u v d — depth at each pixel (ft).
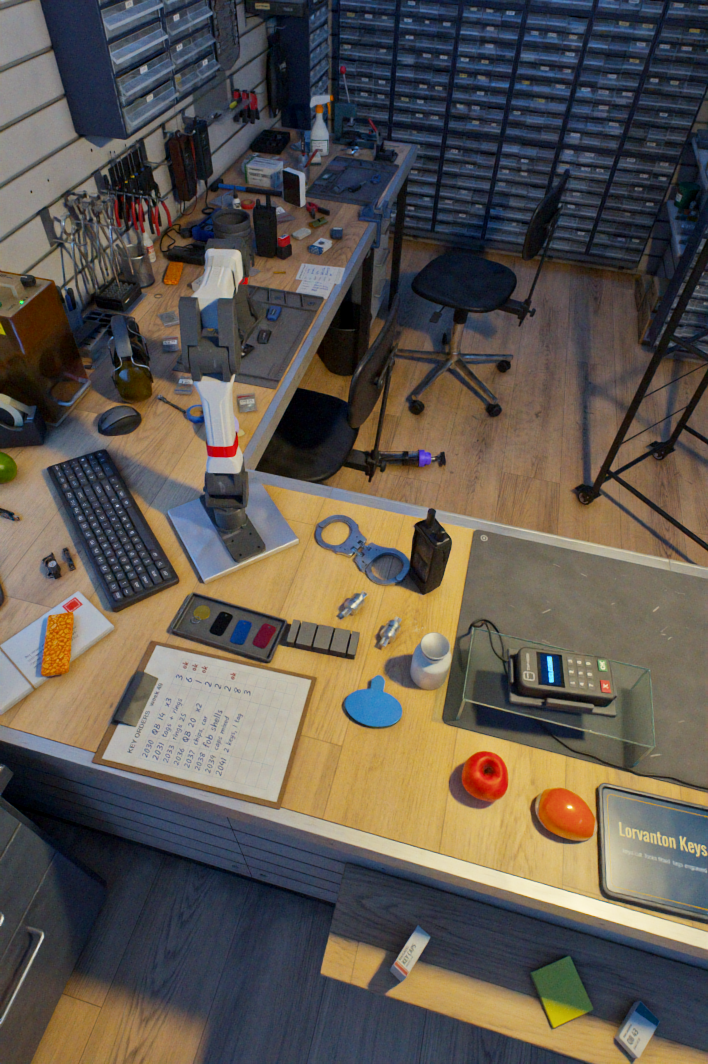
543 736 3.435
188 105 7.227
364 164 8.776
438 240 13.036
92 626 3.746
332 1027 4.663
